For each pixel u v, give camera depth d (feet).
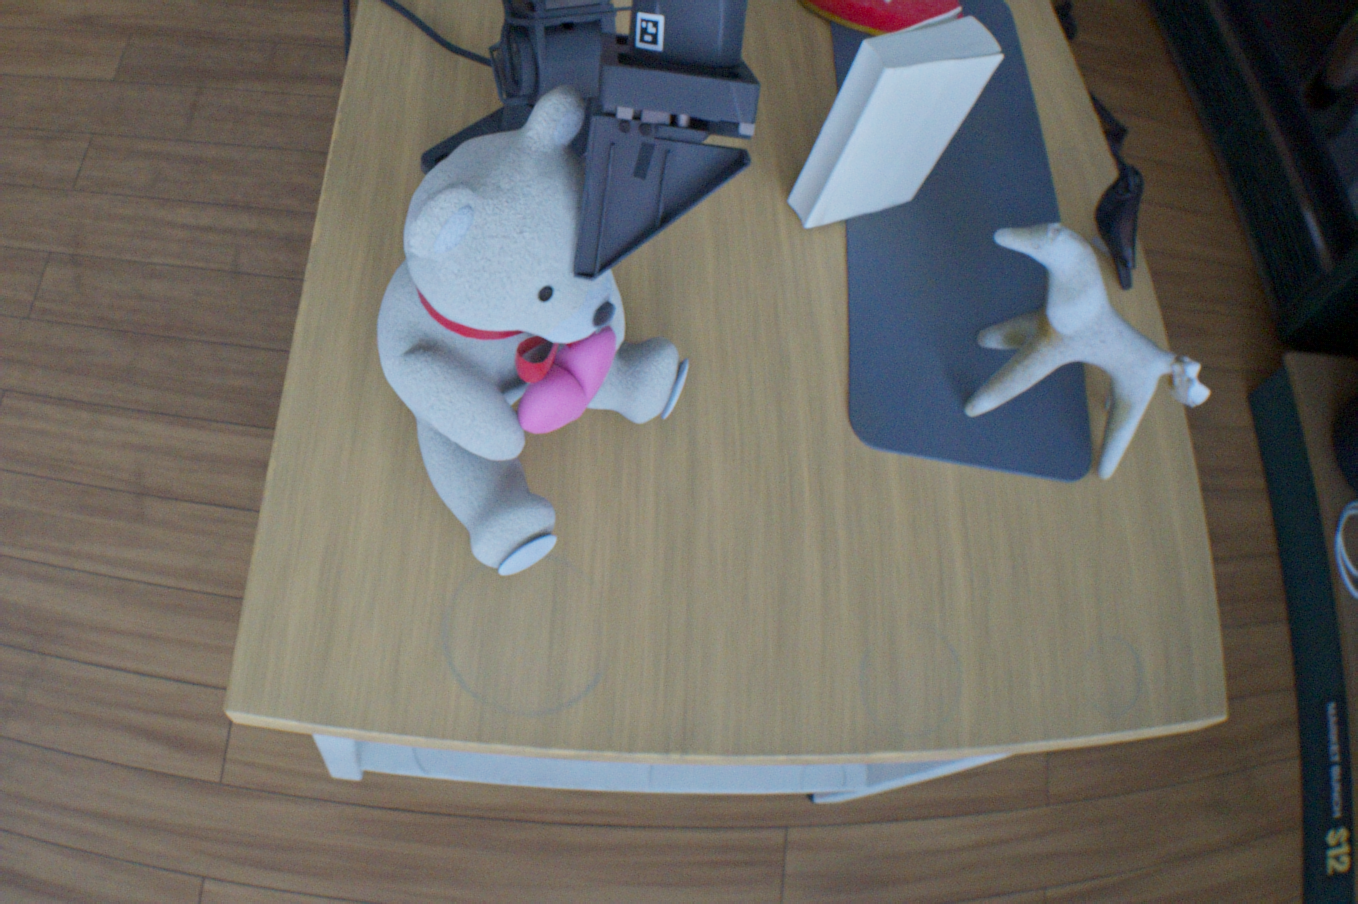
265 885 3.702
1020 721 1.726
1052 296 1.834
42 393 5.025
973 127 2.637
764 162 2.584
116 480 4.760
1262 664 3.745
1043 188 2.509
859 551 1.986
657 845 3.731
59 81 6.231
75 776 3.962
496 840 3.791
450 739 1.820
